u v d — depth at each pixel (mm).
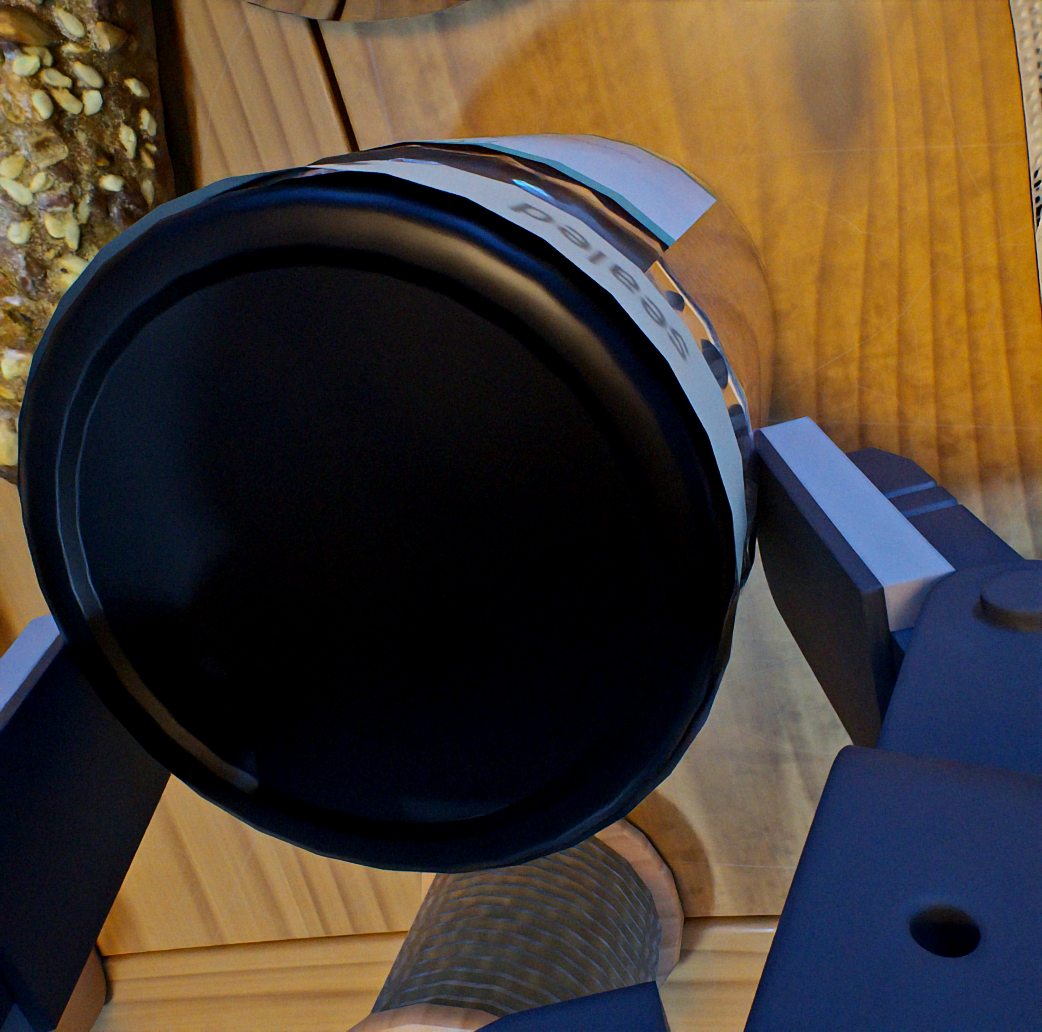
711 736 201
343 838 99
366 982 250
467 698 90
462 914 190
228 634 94
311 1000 257
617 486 79
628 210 97
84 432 90
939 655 63
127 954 271
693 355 85
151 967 267
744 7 154
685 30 157
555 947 182
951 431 168
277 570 90
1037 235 154
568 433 78
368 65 171
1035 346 161
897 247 161
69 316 85
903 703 60
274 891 248
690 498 77
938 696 60
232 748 99
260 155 181
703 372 86
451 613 87
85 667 99
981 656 62
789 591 101
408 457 83
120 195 169
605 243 87
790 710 195
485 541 84
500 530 83
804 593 94
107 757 103
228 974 261
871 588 73
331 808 99
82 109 162
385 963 246
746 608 189
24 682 95
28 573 230
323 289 79
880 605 73
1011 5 145
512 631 86
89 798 98
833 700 94
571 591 83
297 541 88
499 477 81
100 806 100
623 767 87
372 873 238
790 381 172
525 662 87
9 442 185
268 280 80
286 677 94
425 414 81
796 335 169
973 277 160
